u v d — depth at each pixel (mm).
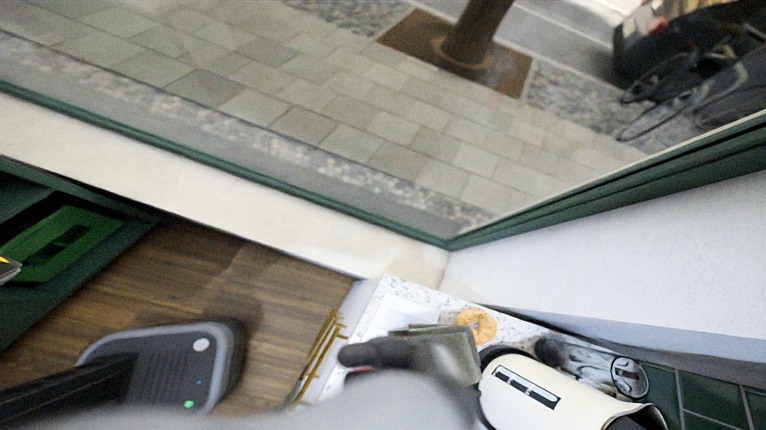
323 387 385
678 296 291
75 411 628
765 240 254
